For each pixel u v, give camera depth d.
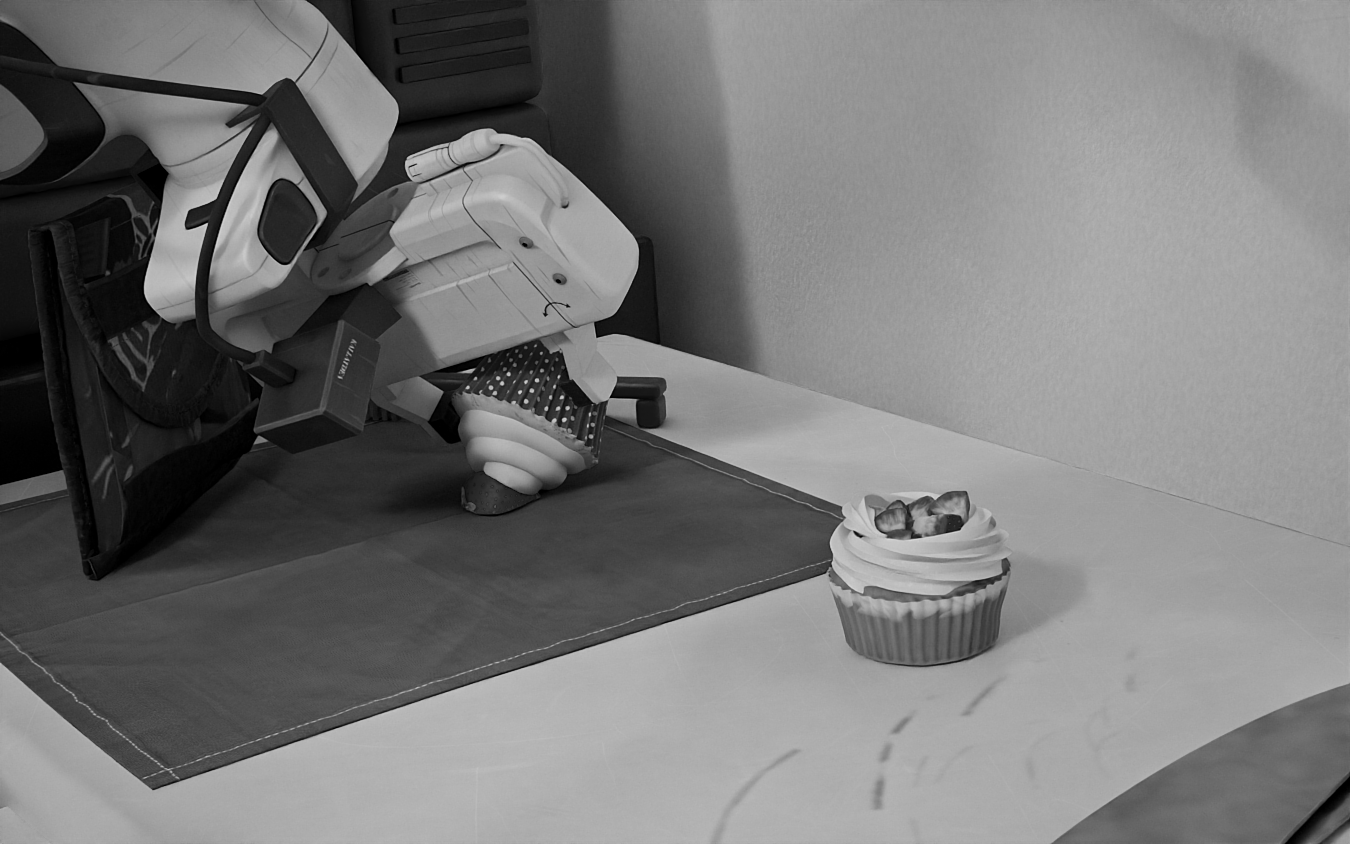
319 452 1.155
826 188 1.366
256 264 0.915
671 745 0.809
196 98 0.906
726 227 1.453
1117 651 0.860
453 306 1.000
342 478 1.113
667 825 0.752
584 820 0.759
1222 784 0.730
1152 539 0.968
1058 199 1.217
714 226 1.462
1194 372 1.168
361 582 0.978
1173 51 1.133
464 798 0.780
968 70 1.250
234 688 0.879
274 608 0.956
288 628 0.934
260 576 0.992
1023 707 0.819
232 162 0.940
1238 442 1.155
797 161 1.382
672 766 0.793
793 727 0.816
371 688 0.870
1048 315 1.242
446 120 1.366
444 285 0.996
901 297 1.334
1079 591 0.918
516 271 0.972
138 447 1.012
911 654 0.856
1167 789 0.729
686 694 0.849
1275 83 1.088
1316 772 0.734
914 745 0.796
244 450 1.119
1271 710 0.803
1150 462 1.206
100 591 0.988
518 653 0.893
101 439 0.994
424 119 1.360
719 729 0.818
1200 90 1.125
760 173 1.413
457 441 1.083
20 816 0.833
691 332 1.507
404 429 1.183
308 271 1.019
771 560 0.970
